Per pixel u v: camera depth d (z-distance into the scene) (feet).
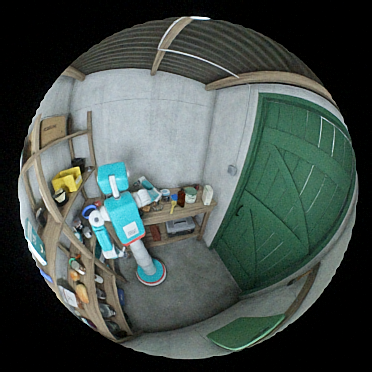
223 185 3.745
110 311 1.033
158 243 4.449
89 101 1.730
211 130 3.879
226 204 3.698
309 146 1.165
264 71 0.974
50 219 0.838
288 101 1.180
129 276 3.377
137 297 2.655
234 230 3.733
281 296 0.925
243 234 3.316
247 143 2.547
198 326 1.575
